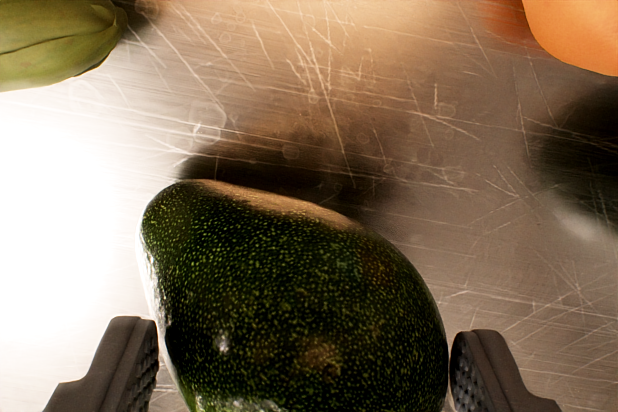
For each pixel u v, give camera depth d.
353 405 0.130
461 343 0.148
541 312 0.232
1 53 0.157
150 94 0.201
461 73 0.199
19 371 0.240
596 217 0.218
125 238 0.220
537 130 0.206
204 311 0.141
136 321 0.146
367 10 0.192
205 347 0.139
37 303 0.229
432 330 0.144
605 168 0.211
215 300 0.140
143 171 0.211
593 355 0.240
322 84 0.200
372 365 0.131
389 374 0.132
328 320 0.131
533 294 0.229
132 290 0.227
